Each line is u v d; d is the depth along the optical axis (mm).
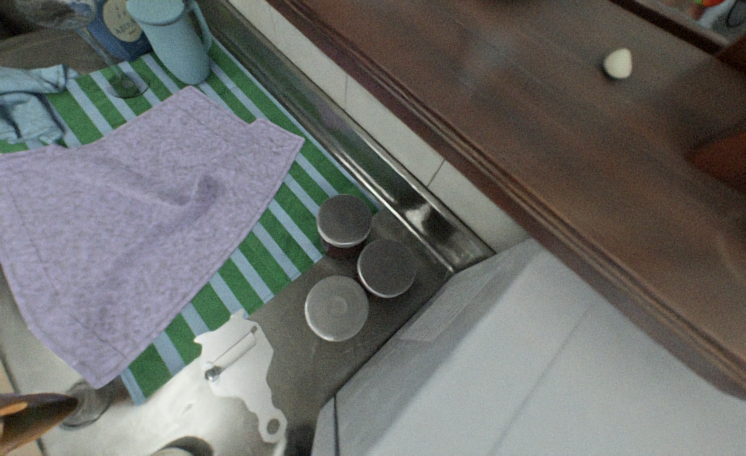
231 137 555
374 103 407
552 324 205
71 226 453
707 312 155
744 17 935
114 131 533
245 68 643
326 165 556
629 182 187
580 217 172
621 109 217
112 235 454
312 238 491
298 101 566
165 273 438
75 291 405
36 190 472
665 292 157
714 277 164
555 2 271
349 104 459
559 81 224
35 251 434
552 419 179
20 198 464
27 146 507
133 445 357
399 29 231
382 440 167
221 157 516
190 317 419
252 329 419
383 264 391
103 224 459
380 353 383
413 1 249
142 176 494
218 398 384
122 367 383
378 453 164
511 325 201
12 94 520
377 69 215
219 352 404
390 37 225
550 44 243
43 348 389
